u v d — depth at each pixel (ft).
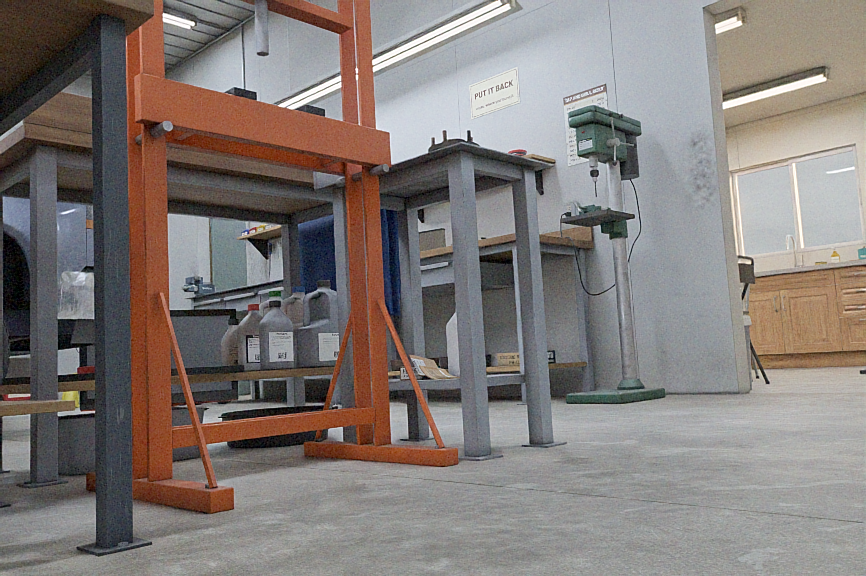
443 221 17.638
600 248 14.673
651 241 13.926
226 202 9.056
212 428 5.422
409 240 8.233
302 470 6.196
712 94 13.313
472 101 17.119
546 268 15.548
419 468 5.931
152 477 5.070
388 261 9.086
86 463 6.774
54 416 6.321
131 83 5.521
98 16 3.967
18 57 4.445
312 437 8.388
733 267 13.142
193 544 3.725
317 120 6.265
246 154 6.201
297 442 8.260
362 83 6.819
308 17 6.617
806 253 24.187
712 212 13.141
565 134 15.335
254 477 5.947
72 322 13.105
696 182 13.362
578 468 5.484
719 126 13.376
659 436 7.220
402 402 16.011
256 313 8.470
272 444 8.172
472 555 3.217
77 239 11.990
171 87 5.363
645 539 3.332
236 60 24.289
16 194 7.656
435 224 17.817
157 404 5.148
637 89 14.236
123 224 3.911
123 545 3.685
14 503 5.347
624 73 14.441
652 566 2.913
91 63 4.013
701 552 3.075
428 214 17.991
